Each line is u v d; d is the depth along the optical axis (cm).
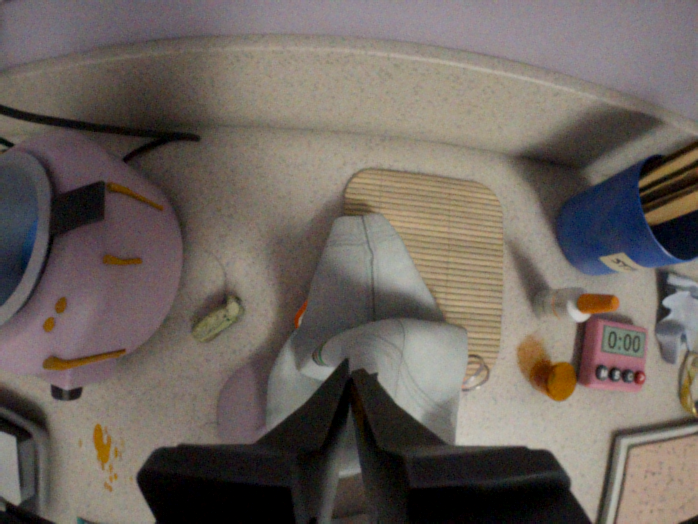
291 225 26.0
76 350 15.5
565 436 21.9
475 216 25.2
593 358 21.5
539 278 24.5
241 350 24.2
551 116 19.9
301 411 7.8
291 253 25.5
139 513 21.7
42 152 15.6
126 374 24.0
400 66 18.3
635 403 22.0
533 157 26.2
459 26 15.8
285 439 6.5
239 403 23.5
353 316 21.7
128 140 28.2
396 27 16.7
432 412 16.7
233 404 23.5
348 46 17.6
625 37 12.8
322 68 19.4
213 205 26.5
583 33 13.7
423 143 27.0
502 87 18.3
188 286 25.3
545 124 21.0
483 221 25.1
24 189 17.8
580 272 24.5
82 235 14.9
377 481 6.3
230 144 27.5
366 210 25.6
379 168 26.7
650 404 21.8
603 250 20.1
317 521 5.9
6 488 19.0
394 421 7.1
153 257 19.9
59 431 23.1
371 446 6.9
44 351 14.4
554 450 21.8
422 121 24.0
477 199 25.5
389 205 25.6
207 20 17.0
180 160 27.5
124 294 17.3
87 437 23.0
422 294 22.7
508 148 25.6
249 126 27.8
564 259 24.7
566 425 22.1
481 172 26.4
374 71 19.1
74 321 14.8
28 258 19.8
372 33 17.5
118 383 23.9
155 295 20.8
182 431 23.1
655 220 18.1
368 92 21.4
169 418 23.3
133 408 23.5
